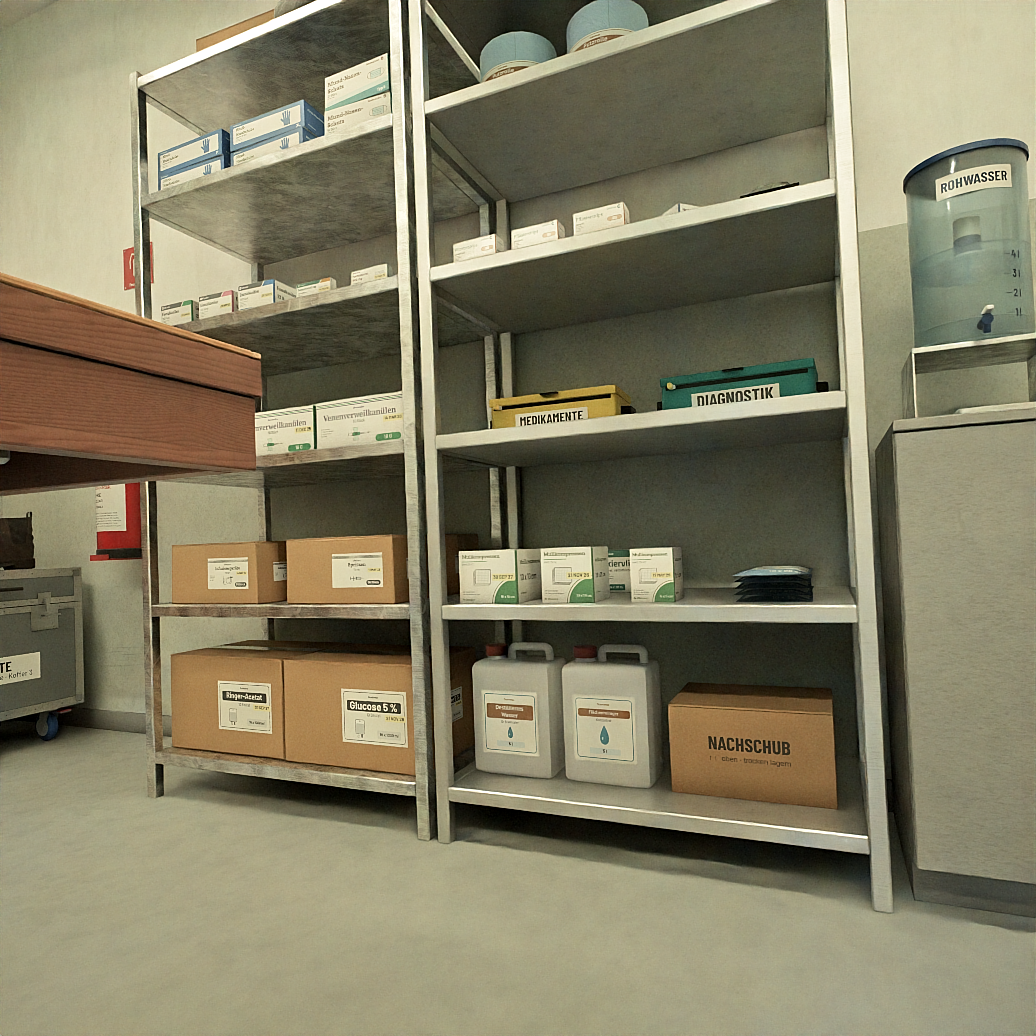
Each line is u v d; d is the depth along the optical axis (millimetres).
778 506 1663
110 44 2616
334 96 1669
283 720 1717
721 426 1330
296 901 1260
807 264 1491
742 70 1407
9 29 2861
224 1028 930
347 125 1647
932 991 949
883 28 1582
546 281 1530
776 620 1218
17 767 2150
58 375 301
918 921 1119
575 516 1867
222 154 1804
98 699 2615
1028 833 1063
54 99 2743
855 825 1206
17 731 2609
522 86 1430
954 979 973
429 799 1502
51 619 2402
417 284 1554
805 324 1643
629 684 1424
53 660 2406
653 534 1783
